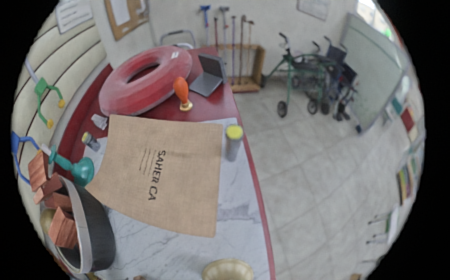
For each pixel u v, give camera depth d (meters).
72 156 0.234
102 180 0.201
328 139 1.220
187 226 0.171
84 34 0.207
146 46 0.919
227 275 0.103
